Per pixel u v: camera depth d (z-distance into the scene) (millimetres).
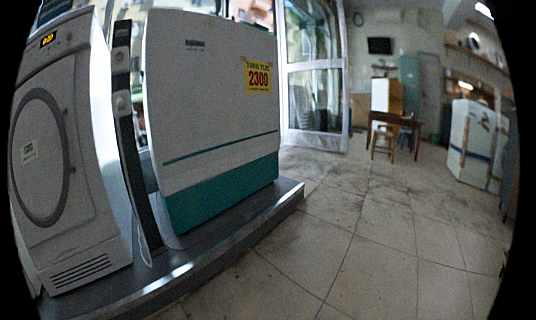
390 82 2209
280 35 2050
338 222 800
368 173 1317
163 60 425
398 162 1490
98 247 296
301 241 717
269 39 786
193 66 518
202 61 540
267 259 638
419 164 1359
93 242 286
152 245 505
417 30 1940
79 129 235
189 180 588
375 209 834
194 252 543
